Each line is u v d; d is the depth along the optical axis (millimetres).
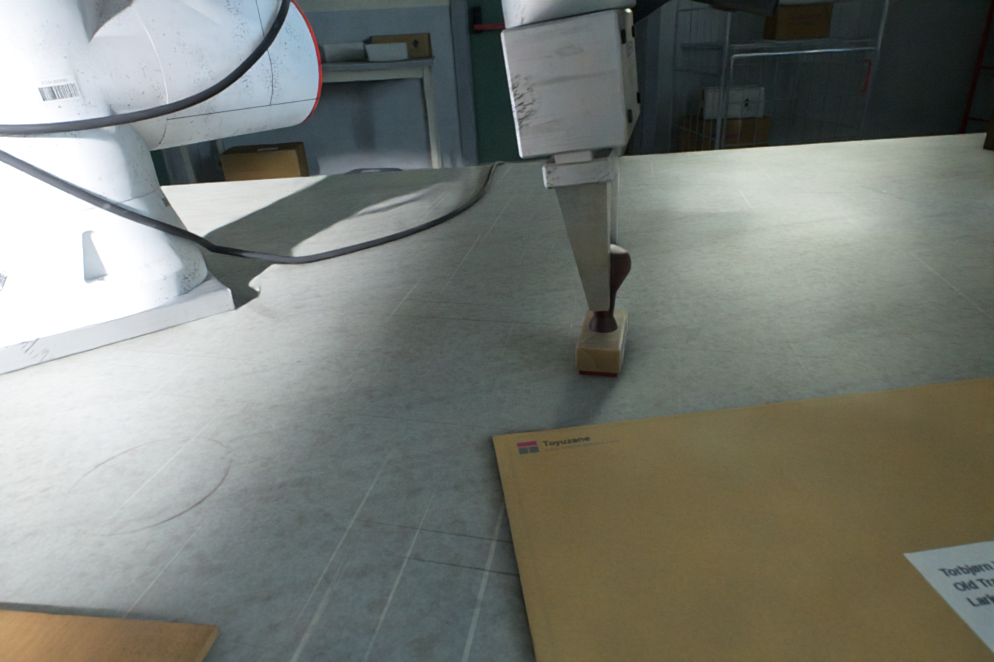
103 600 233
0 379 396
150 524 269
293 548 252
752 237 579
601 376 363
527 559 236
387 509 270
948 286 456
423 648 208
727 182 778
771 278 486
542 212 692
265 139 3638
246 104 498
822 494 259
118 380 387
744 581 222
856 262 509
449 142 3735
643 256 546
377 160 3743
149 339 439
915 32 3701
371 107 3615
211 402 358
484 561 241
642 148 3835
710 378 355
